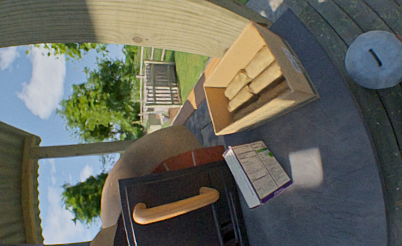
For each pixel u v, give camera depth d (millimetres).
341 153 107
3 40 69
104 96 6477
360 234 75
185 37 177
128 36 150
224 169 270
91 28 121
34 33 89
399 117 347
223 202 241
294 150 159
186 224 198
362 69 370
